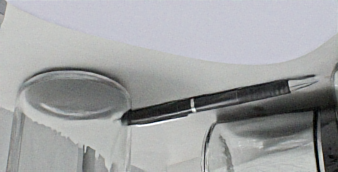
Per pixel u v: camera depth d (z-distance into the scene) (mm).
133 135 434
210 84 363
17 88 361
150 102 384
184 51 201
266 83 365
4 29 301
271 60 208
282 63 342
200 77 355
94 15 177
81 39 312
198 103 373
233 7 173
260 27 184
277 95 359
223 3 171
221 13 176
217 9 174
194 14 175
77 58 330
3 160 1797
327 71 353
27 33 305
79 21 181
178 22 179
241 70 348
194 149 464
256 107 394
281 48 199
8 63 333
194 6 172
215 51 199
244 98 363
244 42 193
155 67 342
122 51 324
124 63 337
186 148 461
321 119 355
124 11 174
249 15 178
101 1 169
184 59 335
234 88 369
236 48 197
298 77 359
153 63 338
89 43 316
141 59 333
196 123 417
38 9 176
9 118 1866
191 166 480
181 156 477
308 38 195
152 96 376
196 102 373
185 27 182
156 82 359
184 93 374
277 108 399
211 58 206
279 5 175
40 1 171
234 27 183
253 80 360
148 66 341
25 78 349
